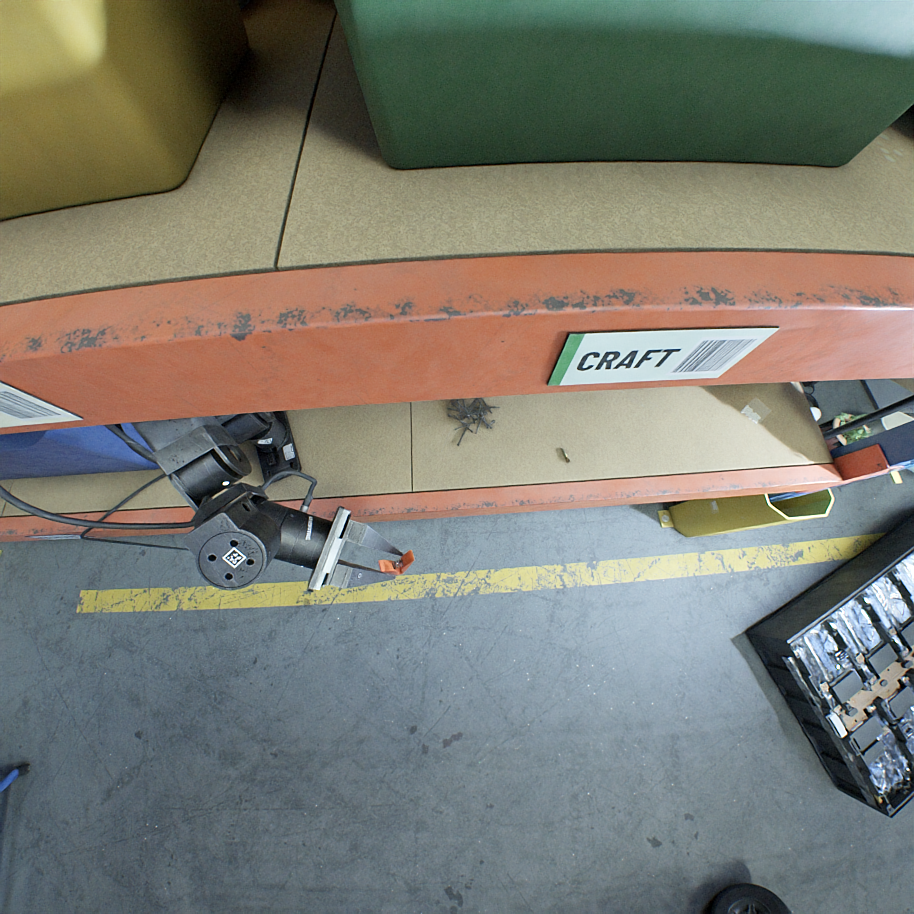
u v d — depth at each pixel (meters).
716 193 0.186
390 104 0.157
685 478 0.645
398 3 0.122
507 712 0.975
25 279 0.169
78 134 0.151
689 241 0.172
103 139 0.155
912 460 0.533
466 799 0.902
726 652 1.021
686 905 0.808
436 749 0.944
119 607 1.070
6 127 0.140
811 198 0.187
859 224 0.180
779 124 0.172
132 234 0.178
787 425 0.682
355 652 1.031
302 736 0.954
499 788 0.911
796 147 0.185
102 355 0.157
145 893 0.812
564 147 0.184
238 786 0.909
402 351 0.176
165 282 0.168
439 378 0.203
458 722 0.967
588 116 0.169
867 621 0.920
